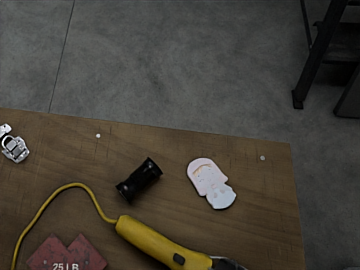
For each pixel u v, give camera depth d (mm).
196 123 1587
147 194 646
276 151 646
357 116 1462
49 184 686
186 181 646
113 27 1947
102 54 1867
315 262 1253
